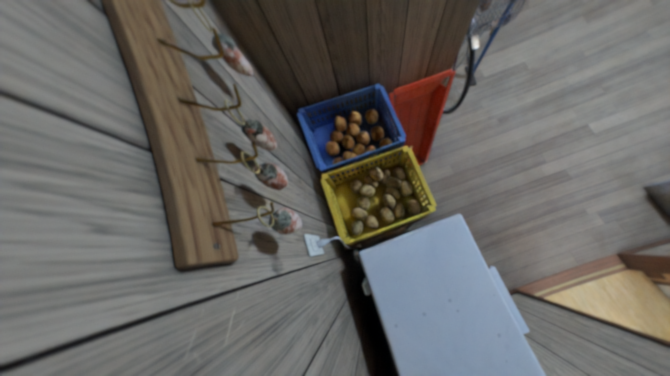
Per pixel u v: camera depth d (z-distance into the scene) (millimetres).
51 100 168
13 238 129
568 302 1522
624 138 1822
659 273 1513
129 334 151
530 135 1829
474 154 1783
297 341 330
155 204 194
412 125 1366
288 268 381
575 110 1884
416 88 1025
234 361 213
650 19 2072
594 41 2037
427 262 699
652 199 1705
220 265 233
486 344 647
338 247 921
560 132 1836
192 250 194
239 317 234
